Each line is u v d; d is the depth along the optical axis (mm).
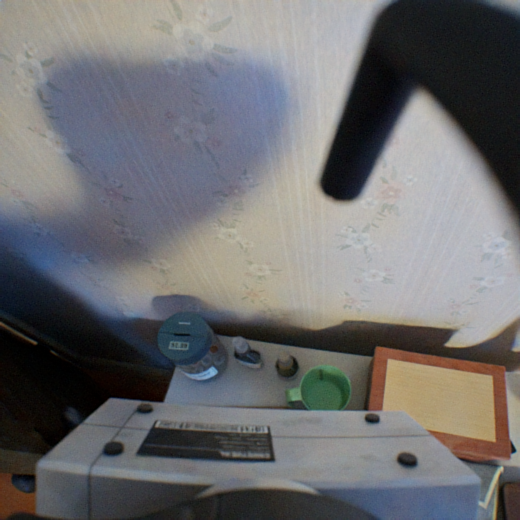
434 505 85
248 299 642
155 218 474
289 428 119
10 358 871
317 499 60
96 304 823
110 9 244
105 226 513
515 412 549
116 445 94
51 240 583
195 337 579
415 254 443
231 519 53
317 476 88
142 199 443
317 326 697
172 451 97
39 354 1228
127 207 463
